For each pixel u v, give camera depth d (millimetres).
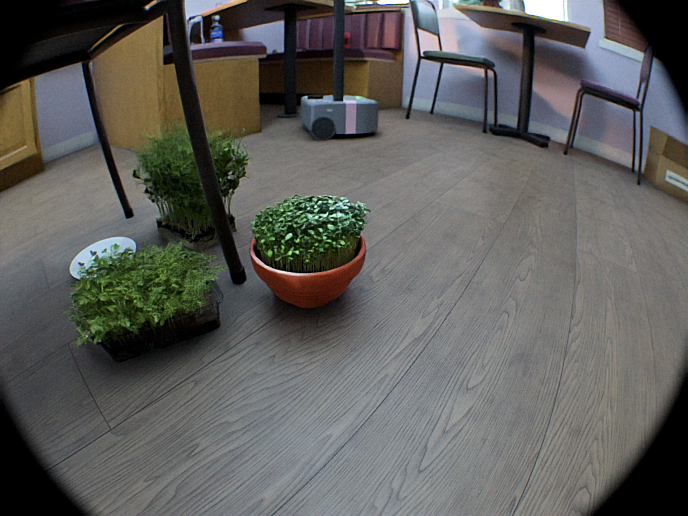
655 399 245
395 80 2316
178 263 360
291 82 1834
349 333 413
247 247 591
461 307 453
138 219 697
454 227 670
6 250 556
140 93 1128
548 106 1812
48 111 1380
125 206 686
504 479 224
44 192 950
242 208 740
